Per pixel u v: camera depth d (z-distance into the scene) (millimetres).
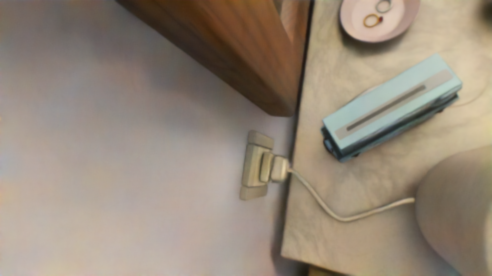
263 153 322
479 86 359
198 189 214
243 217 316
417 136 380
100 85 123
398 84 284
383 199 388
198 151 207
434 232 283
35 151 101
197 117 200
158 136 163
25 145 98
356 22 421
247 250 343
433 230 286
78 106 114
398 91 284
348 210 404
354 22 422
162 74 160
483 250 173
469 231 195
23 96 95
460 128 362
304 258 421
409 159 381
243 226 319
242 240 322
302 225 427
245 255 338
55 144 107
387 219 384
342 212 407
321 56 443
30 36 95
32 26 95
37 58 98
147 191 160
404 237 374
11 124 93
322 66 440
